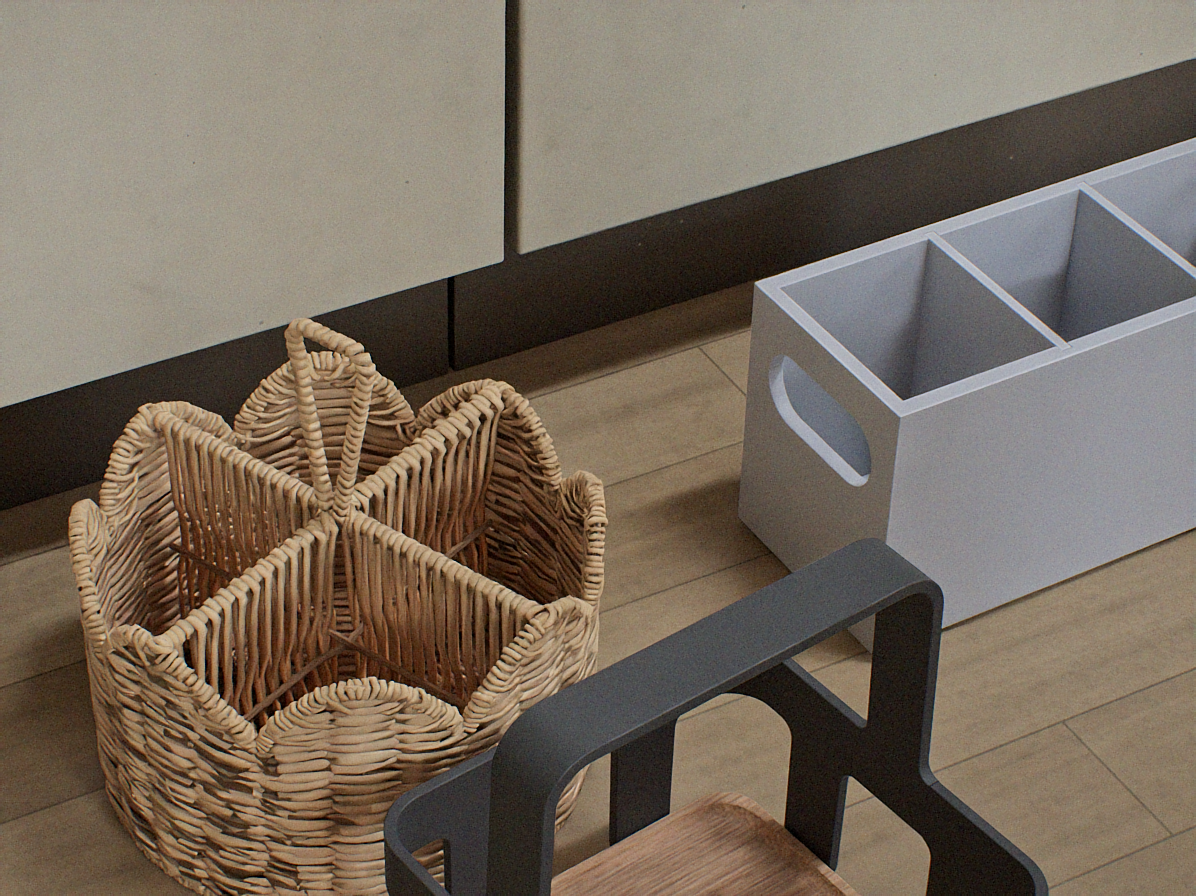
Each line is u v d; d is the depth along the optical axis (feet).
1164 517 4.259
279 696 3.951
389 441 4.000
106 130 3.772
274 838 3.575
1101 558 4.233
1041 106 4.922
